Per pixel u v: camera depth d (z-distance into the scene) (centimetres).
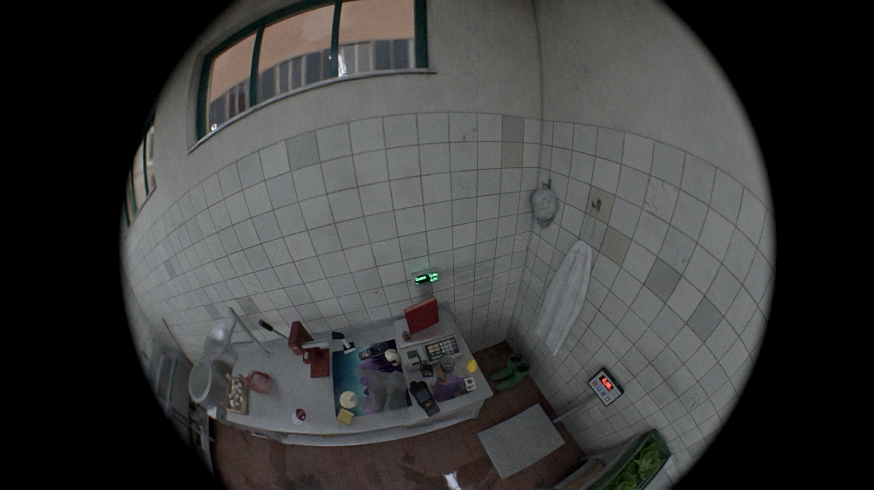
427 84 72.7
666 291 50.4
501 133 95.9
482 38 64.8
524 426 119.4
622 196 67.2
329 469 79.7
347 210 89.2
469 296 148.6
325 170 76.3
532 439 107.3
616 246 75.8
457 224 114.7
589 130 72.3
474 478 87.8
